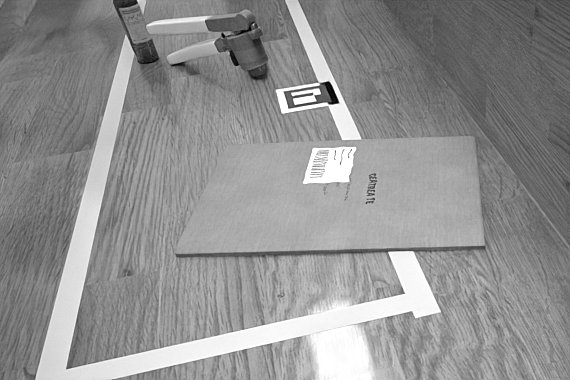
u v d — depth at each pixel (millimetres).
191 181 599
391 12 925
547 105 471
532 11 455
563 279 468
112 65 830
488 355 416
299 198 560
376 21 900
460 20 623
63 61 851
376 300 461
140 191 591
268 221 536
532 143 519
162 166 623
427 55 786
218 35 892
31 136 689
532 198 548
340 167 595
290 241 513
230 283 484
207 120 693
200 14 965
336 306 459
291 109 702
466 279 473
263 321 451
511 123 556
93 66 831
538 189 532
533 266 481
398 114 680
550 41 439
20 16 1012
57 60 855
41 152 660
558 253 491
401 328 439
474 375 404
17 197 595
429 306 453
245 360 424
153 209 567
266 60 756
